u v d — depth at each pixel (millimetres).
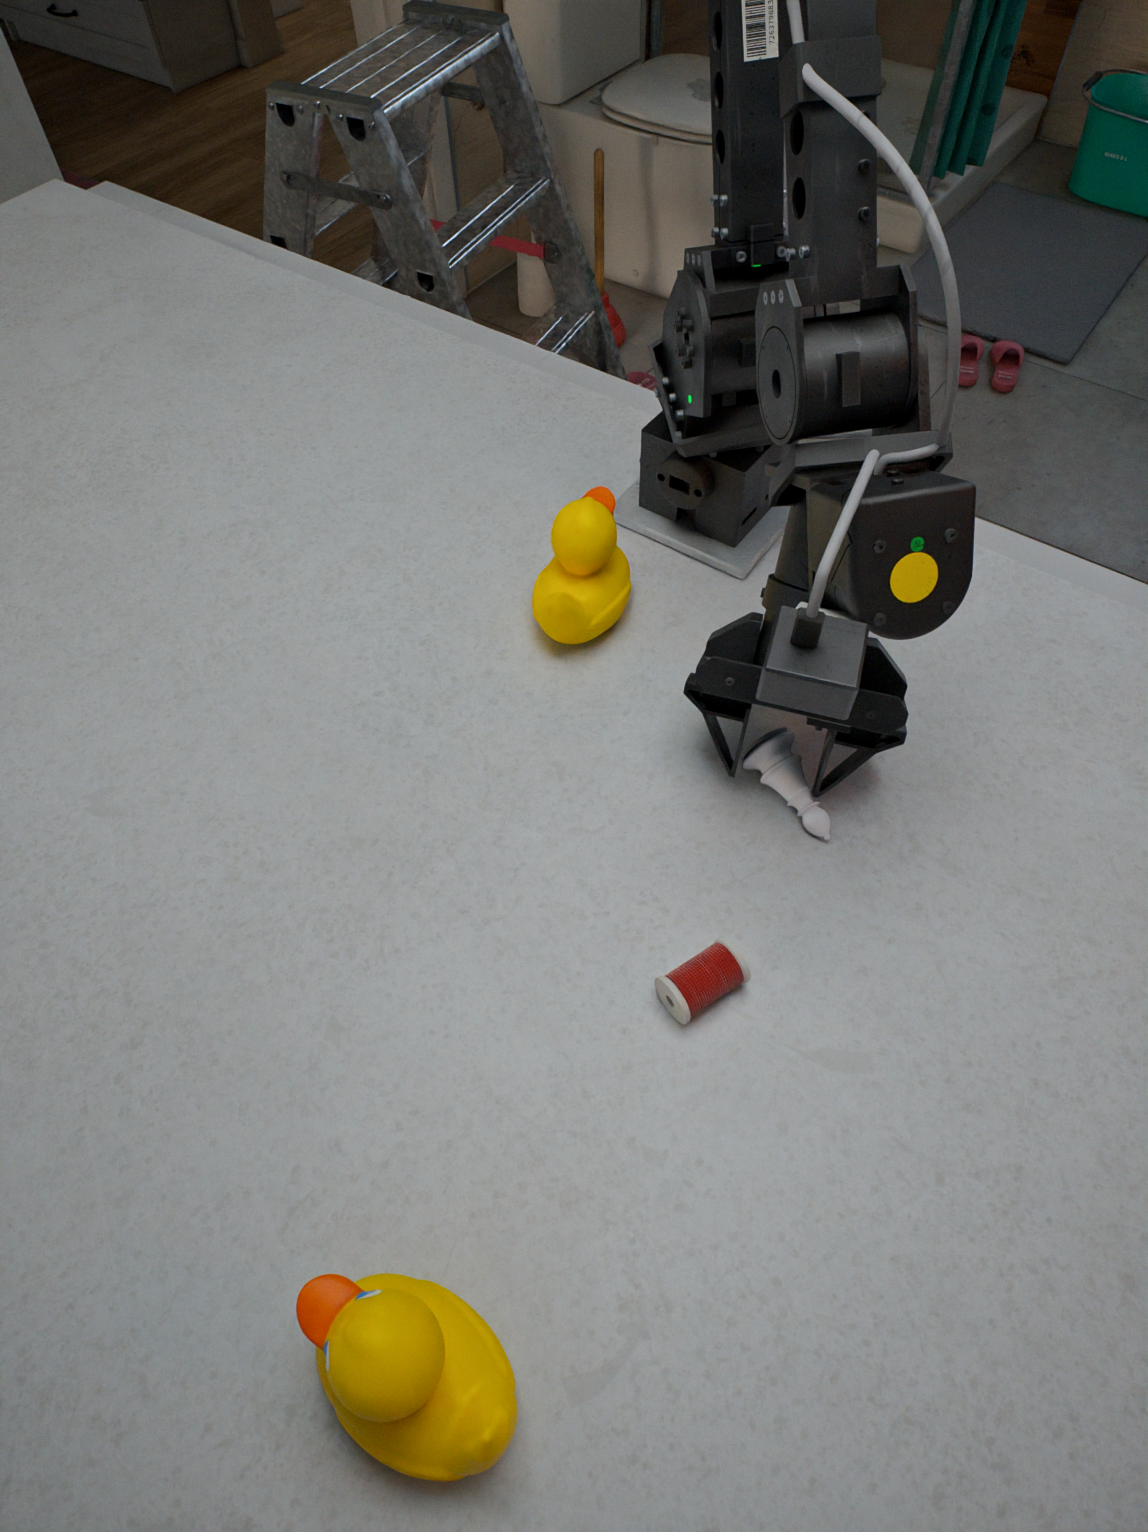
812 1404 410
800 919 542
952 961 525
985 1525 385
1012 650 654
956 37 2276
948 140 2483
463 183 2411
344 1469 401
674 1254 445
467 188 2430
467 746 619
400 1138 479
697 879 559
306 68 3569
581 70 2309
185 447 809
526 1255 447
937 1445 401
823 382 469
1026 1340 422
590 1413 410
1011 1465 396
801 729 620
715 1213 455
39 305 949
